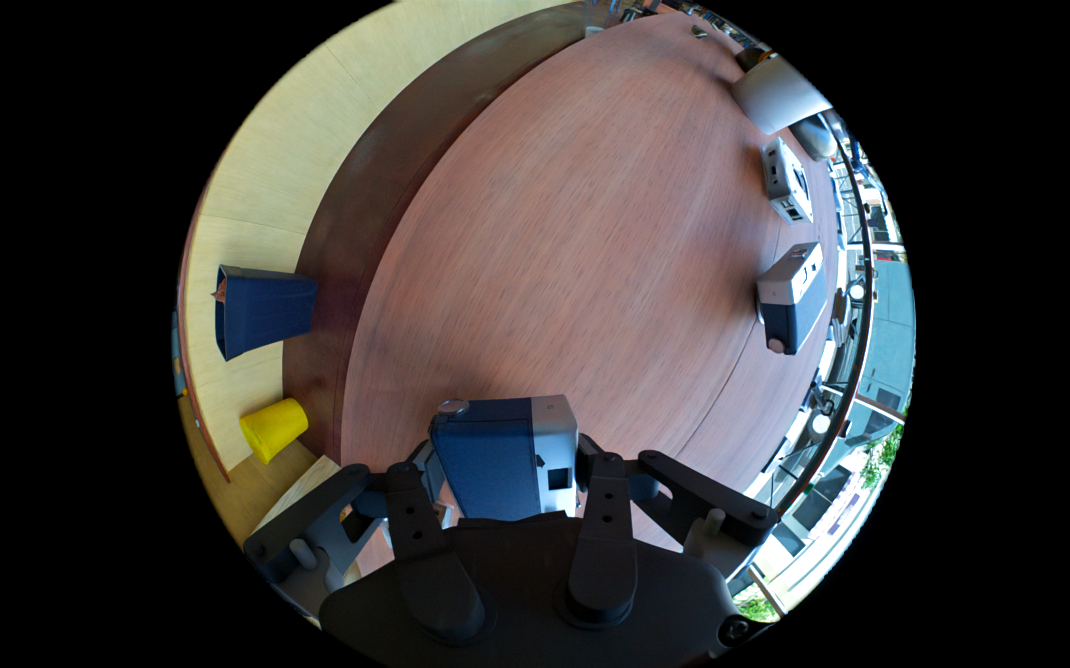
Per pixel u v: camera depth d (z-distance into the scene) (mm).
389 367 122
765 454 197
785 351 101
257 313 521
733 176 114
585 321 127
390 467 55
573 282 122
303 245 908
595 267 122
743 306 138
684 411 150
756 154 108
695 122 101
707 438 162
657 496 64
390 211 977
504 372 129
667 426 151
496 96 857
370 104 618
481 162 102
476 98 846
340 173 839
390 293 113
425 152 915
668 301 130
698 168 111
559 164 107
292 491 701
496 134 98
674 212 118
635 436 149
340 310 1055
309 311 982
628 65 84
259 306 527
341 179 854
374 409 126
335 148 671
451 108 847
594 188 111
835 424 469
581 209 114
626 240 120
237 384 519
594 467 67
